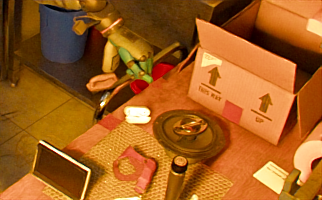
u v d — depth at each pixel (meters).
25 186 1.274
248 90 1.443
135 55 1.387
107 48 2.512
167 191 1.205
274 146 1.461
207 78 1.506
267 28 1.740
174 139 1.362
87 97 2.430
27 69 2.855
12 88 2.731
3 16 2.546
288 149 1.458
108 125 1.455
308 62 1.703
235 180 1.356
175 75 1.646
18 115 2.592
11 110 2.613
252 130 1.487
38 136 2.503
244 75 1.433
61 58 2.572
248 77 1.428
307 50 1.689
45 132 2.527
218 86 1.495
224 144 1.447
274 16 1.710
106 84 2.453
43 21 2.502
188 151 1.327
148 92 1.574
